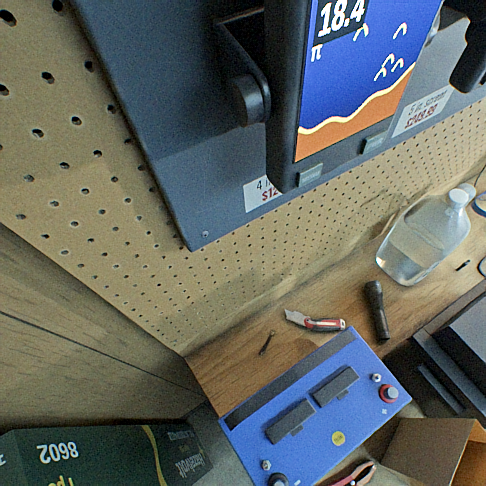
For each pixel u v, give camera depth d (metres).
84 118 0.203
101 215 0.268
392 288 0.823
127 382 0.678
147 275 0.375
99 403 0.678
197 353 0.728
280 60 0.157
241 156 0.288
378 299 0.767
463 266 0.825
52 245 0.264
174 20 0.177
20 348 0.382
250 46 0.195
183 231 0.324
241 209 0.354
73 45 0.174
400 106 0.381
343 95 0.191
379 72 0.195
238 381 0.705
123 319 0.467
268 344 0.745
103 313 0.424
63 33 0.169
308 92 0.172
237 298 0.609
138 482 0.695
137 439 0.814
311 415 0.480
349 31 0.157
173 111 0.216
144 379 0.727
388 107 0.230
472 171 0.944
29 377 0.442
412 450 0.558
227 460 1.428
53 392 0.517
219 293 0.540
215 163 0.276
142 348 0.587
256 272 0.564
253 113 0.175
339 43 0.160
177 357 0.743
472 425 0.444
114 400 0.719
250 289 0.612
